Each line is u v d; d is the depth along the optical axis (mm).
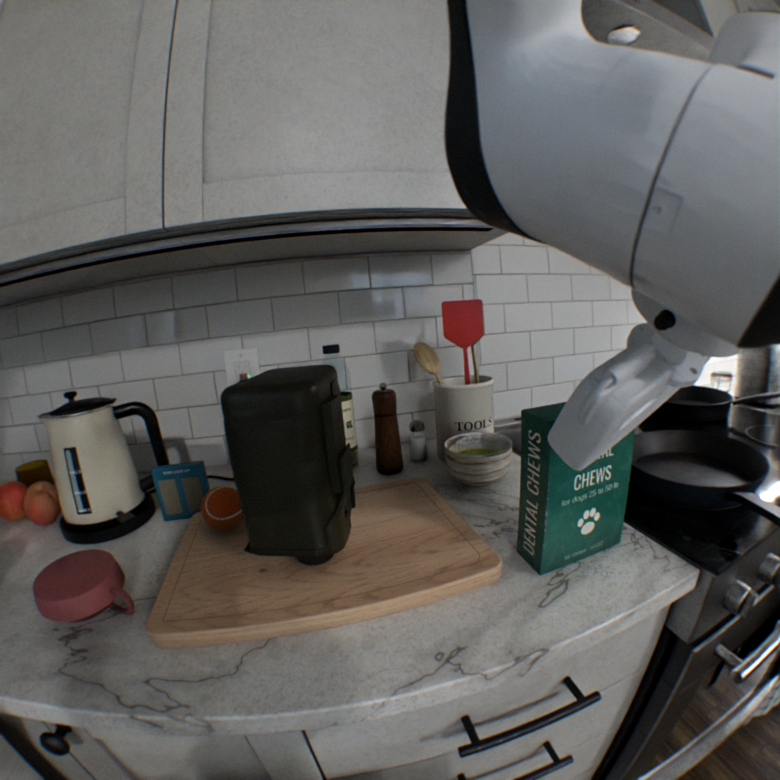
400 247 766
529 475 380
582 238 120
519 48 99
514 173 124
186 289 728
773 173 57
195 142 412
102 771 218
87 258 438
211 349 757
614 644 323
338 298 799
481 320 692
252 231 488
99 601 284
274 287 768
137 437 744
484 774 326
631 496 482
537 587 347
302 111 442
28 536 442
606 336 962
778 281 65
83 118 371
